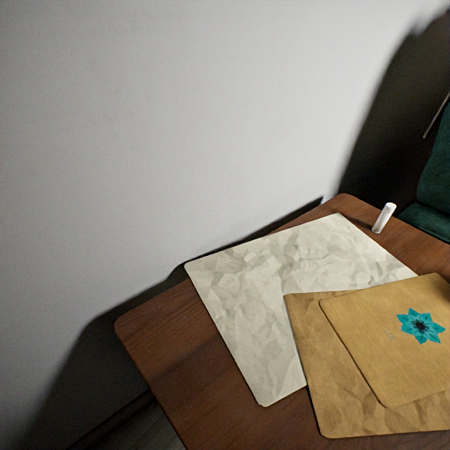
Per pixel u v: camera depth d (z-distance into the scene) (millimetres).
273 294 426
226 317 396
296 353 360
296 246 501
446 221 533
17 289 314
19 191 253
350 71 446
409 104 664
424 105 726
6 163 234
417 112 726
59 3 197
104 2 211
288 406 316
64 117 240
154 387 328
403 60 525
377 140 677
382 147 724
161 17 239
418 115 743
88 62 226
